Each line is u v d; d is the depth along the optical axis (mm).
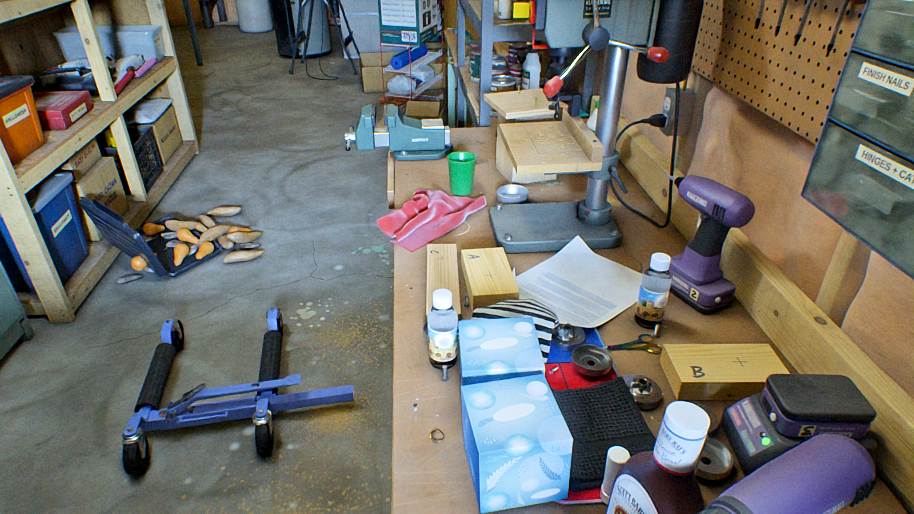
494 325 913
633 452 829
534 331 896
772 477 539
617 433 857
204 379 2306
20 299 2599
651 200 1527
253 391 2030
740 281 1144
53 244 2591
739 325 1089
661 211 1474
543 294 1177
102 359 2414
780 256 1139
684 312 1124
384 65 5956
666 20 1129
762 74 1079
